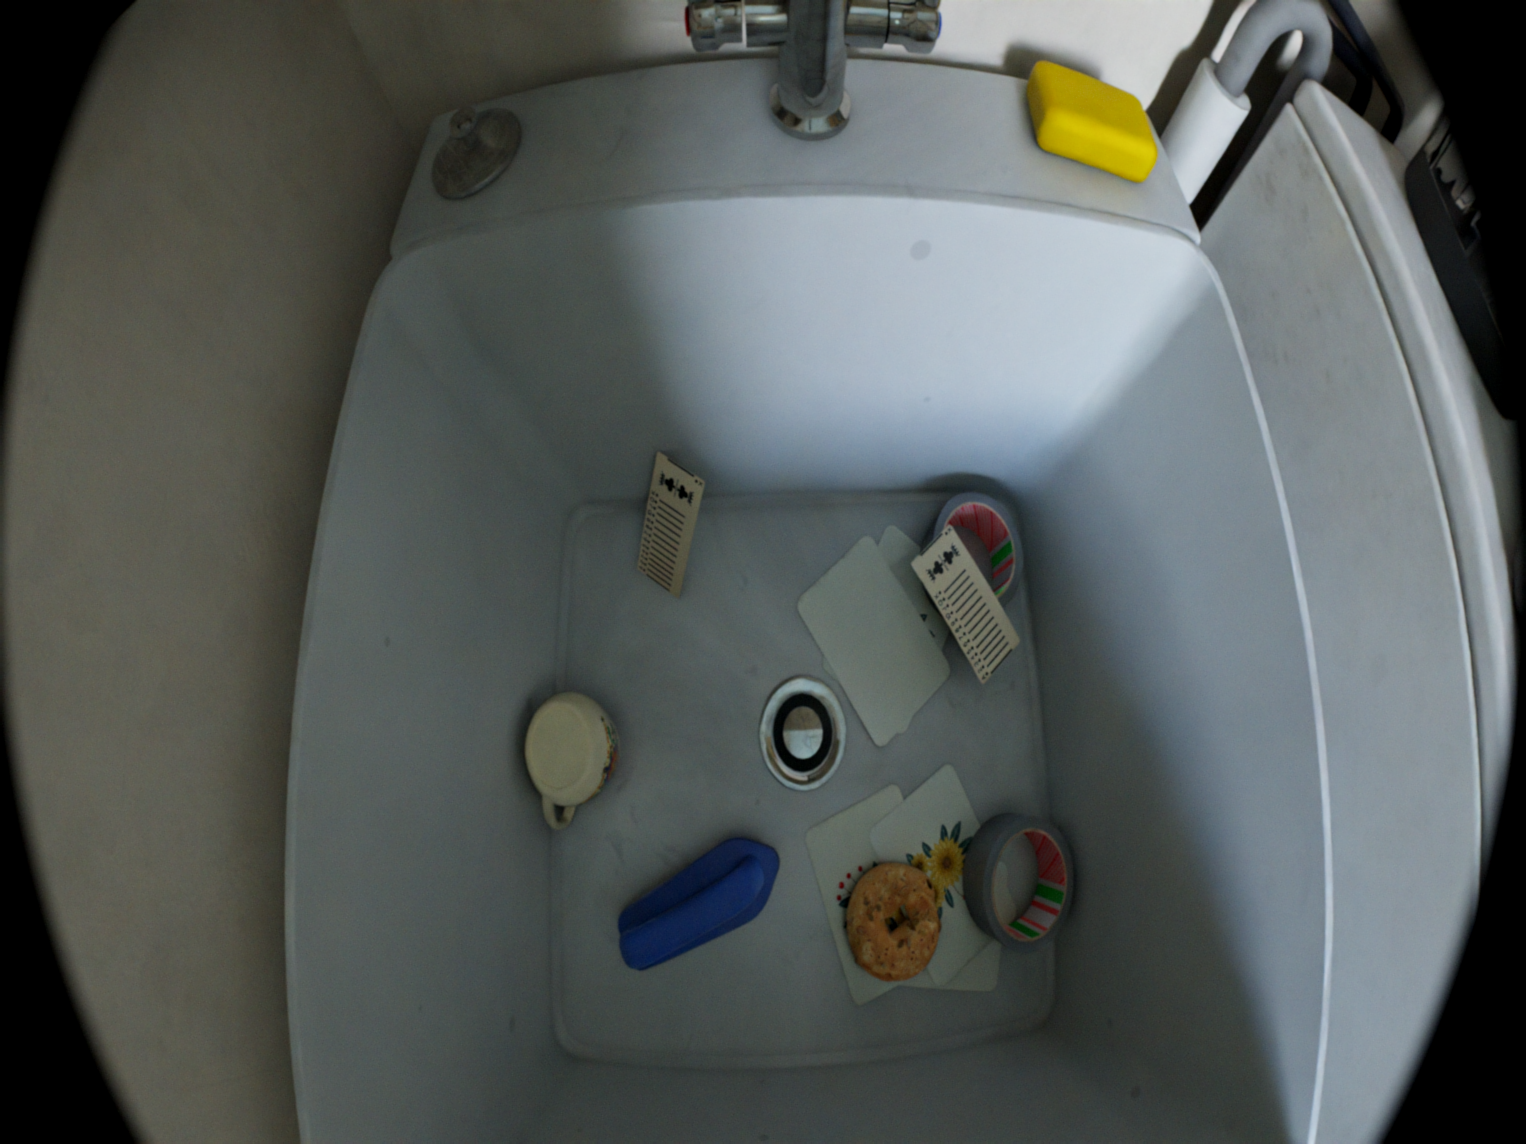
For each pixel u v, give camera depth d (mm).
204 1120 122
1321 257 213
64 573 102
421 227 275
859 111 287
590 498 548
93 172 94
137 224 126
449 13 268
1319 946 165
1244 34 210
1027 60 313
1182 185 308
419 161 293
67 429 102
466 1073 292
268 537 233
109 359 122
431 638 318
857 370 392
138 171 120
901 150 278
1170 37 267
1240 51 218
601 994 442
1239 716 250
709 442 470
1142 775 340
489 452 400
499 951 361
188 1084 120
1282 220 241
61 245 85
